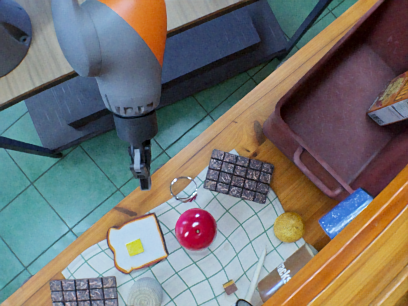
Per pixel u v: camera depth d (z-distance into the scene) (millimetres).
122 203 731
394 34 706
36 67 791
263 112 769
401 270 313
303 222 729
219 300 728
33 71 790
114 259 695
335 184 623
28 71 789
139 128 533
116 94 486
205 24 1450
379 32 736
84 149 1621
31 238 1571
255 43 1460
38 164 1600
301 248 425
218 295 729
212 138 756
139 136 540
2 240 1559
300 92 774
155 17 449
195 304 724
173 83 1481
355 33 779
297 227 718
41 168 1600
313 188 763
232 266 736
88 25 409
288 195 758
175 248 731
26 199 1583
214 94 1685
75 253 717
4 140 1063
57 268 711
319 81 779
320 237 755
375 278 311
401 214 318
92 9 417
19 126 1607
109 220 727
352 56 790
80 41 410
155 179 740
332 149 769
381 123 764
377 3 605
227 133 759
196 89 1544
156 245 704
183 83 1526
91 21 412
